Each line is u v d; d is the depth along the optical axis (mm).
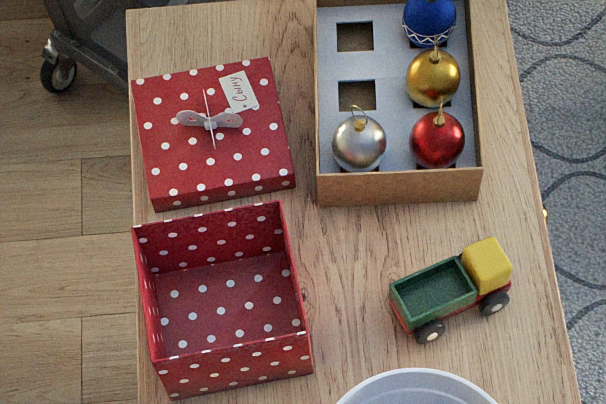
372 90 1125
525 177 1079
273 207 971
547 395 985
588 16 2206
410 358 1005
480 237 1054
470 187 1046
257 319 1024
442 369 999
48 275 2028
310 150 1103
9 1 2289
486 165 1087
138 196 1089
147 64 1154
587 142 2087
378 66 1108
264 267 1046
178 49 1160
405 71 1104
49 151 2140
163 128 1087
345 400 876
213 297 1035
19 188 2107
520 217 1061
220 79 1107
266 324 1021
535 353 1002
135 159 1107
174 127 1087
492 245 975
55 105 2183
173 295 1038
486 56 1140
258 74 1109
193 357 911
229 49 1158
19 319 1993
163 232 975
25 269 2035
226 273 1045
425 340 1000
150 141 1081
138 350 1020
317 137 1037
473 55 1068
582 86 2140
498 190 1075
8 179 2117
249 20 1172
